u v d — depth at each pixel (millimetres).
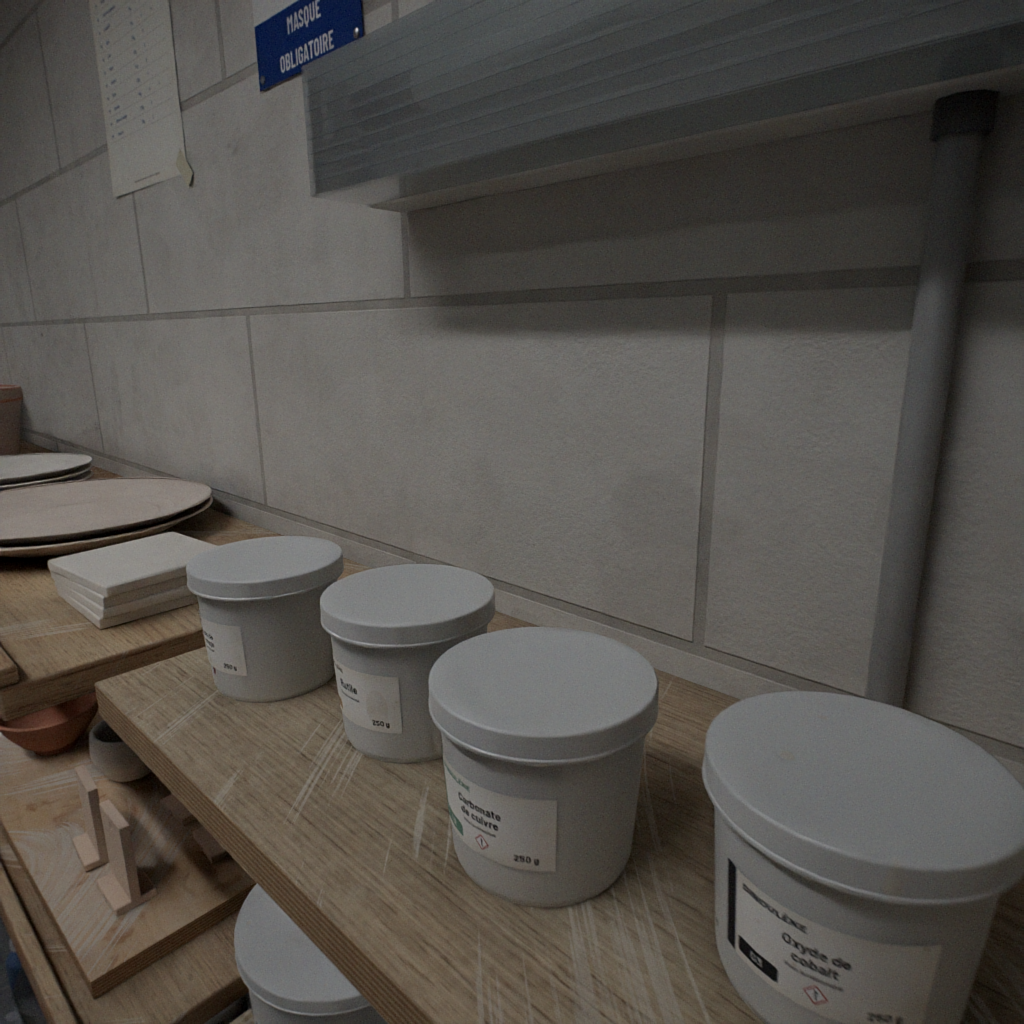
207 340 761
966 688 311
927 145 283
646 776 322
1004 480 287
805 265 324
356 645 320
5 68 1057
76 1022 514
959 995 189
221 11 621
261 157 621
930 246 274
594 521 438
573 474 443
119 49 775
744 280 345
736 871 204
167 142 737
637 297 388
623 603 434
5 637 479
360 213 540
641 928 241
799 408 338
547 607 480
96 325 992
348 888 259
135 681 416
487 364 477
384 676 319
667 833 286
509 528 492
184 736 359
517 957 230
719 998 215
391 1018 229
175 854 670
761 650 376
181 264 770
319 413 633
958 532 302
